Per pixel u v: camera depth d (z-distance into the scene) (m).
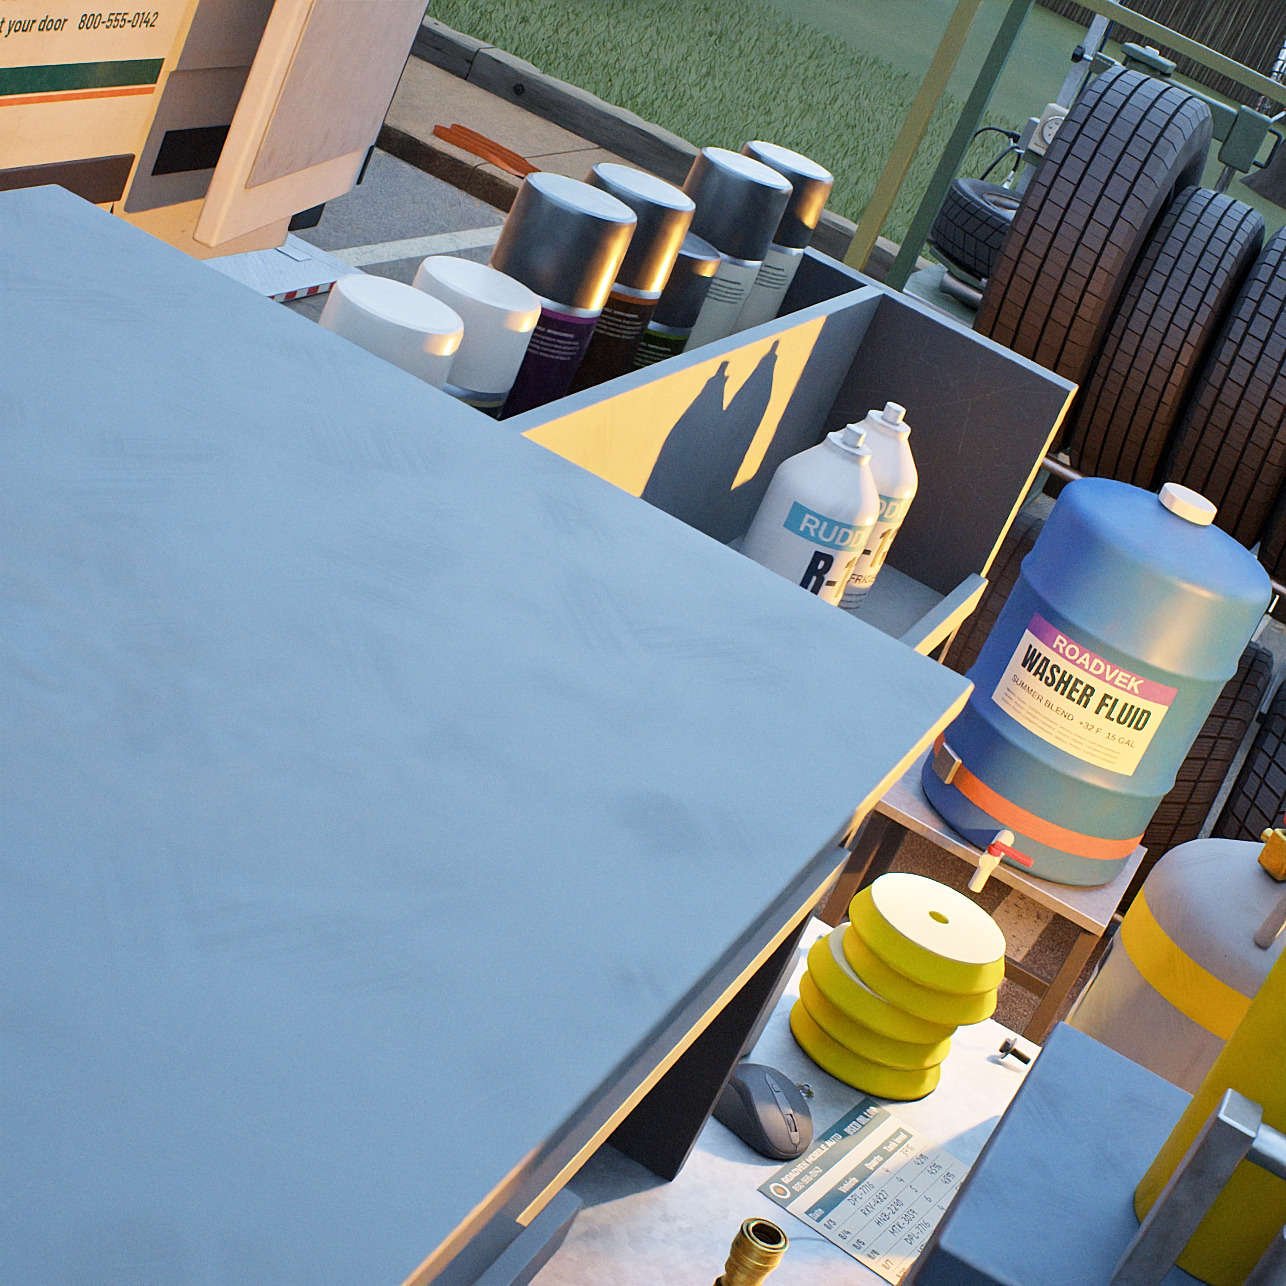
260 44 4.311
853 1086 2.027
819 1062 2.036
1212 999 1.871
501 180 7.848
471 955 0.622
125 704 0.666
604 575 0.891
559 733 0.758
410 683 0.748
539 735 0.752
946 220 6.378
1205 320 4.046
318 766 0.678
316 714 0.706
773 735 0.822
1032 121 6.951
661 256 1.268
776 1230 1.677
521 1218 1.171
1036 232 4.033
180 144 4.693
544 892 0.666
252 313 0.998
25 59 3.905
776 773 0.796
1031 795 3.484
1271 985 1.059
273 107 4.399
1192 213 4.135
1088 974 4.524
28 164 4.098
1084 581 3.389
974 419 1.564
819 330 1.454
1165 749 3.467
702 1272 1.718
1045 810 3.484
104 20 4.062
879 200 4.262
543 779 0.726
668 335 1.365
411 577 0.820
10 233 0.971
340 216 7.068
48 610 0.696
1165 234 4.102
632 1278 1.680
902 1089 2.034
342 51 4.607
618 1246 1.708
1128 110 4.079
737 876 0.720
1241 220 4.166
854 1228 1.841
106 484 0.790
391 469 0.902
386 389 0.978
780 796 0.781
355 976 0.591
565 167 8.339
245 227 4.589
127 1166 0.493
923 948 1.973
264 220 4.682
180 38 4.456
